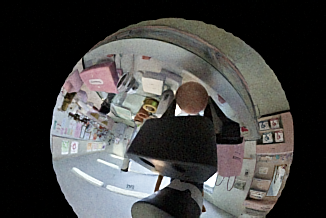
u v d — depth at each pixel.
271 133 0.607
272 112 0.516
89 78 0.083
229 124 0.082
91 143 2.608
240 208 0.822
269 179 0.489
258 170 0.887
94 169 1.678
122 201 1.108
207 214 1.167
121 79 0.134
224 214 1.026
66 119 0.677
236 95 0.132
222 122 0.086
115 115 0.523
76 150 1.422
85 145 2.087
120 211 0.793
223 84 0.123
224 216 0.944
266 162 0.731
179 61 0.101
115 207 0.826
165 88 0.368
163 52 0.083
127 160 0.443
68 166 0.628
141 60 0.331
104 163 2.561
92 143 2.701
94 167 1.790
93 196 0.696
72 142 1.149
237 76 0.257
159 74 0.130
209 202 1.754
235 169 0.269
